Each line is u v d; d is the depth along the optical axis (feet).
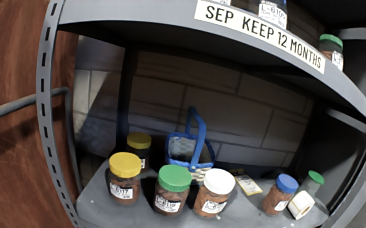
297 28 1.531
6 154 0.638
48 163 0.646
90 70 1.821
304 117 1.973
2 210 0.416
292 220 1.069
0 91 0.539
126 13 0.433
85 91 1.912
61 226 1.361
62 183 0.689
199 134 1.202
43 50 0.452
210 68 1.801
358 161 0.908
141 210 1.118
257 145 2.124
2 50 0.448
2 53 0.459
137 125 2.058
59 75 1.320
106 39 1.096
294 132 2.054
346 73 1.273
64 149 1.640
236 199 1.430
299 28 1.530
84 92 1.916
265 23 0.429
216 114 1.983
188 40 1.150
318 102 1.845
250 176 1.886
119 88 1.757
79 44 1.693
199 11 0.431
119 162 1.066
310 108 1.914
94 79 1.855
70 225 1.615
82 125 2.078
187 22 0.446
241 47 0.921
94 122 2.057
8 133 0.676
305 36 1.555
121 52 1.752
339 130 1.424
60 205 1.452
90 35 0.850
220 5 0.420
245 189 1.598
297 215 1.021
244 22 0.435
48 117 0.553
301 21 1.480
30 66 0.838
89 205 0.985
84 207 0.944
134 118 2.020
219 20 0.439
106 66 1.807
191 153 1.954
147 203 1.212
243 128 2.040
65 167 1.668
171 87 1.886
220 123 2.021
